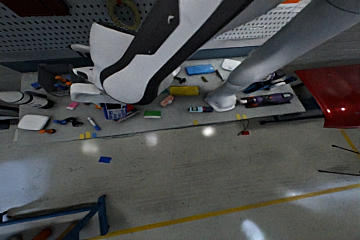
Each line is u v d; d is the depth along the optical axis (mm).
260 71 310
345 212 1360
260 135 1568
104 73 151
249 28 572
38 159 1344
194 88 684
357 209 1376
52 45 526
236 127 1581
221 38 614
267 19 534
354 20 186
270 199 1356
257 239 1241
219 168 1422
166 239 1200
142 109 656
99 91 293
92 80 255
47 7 361
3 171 1292
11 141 1382
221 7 85
